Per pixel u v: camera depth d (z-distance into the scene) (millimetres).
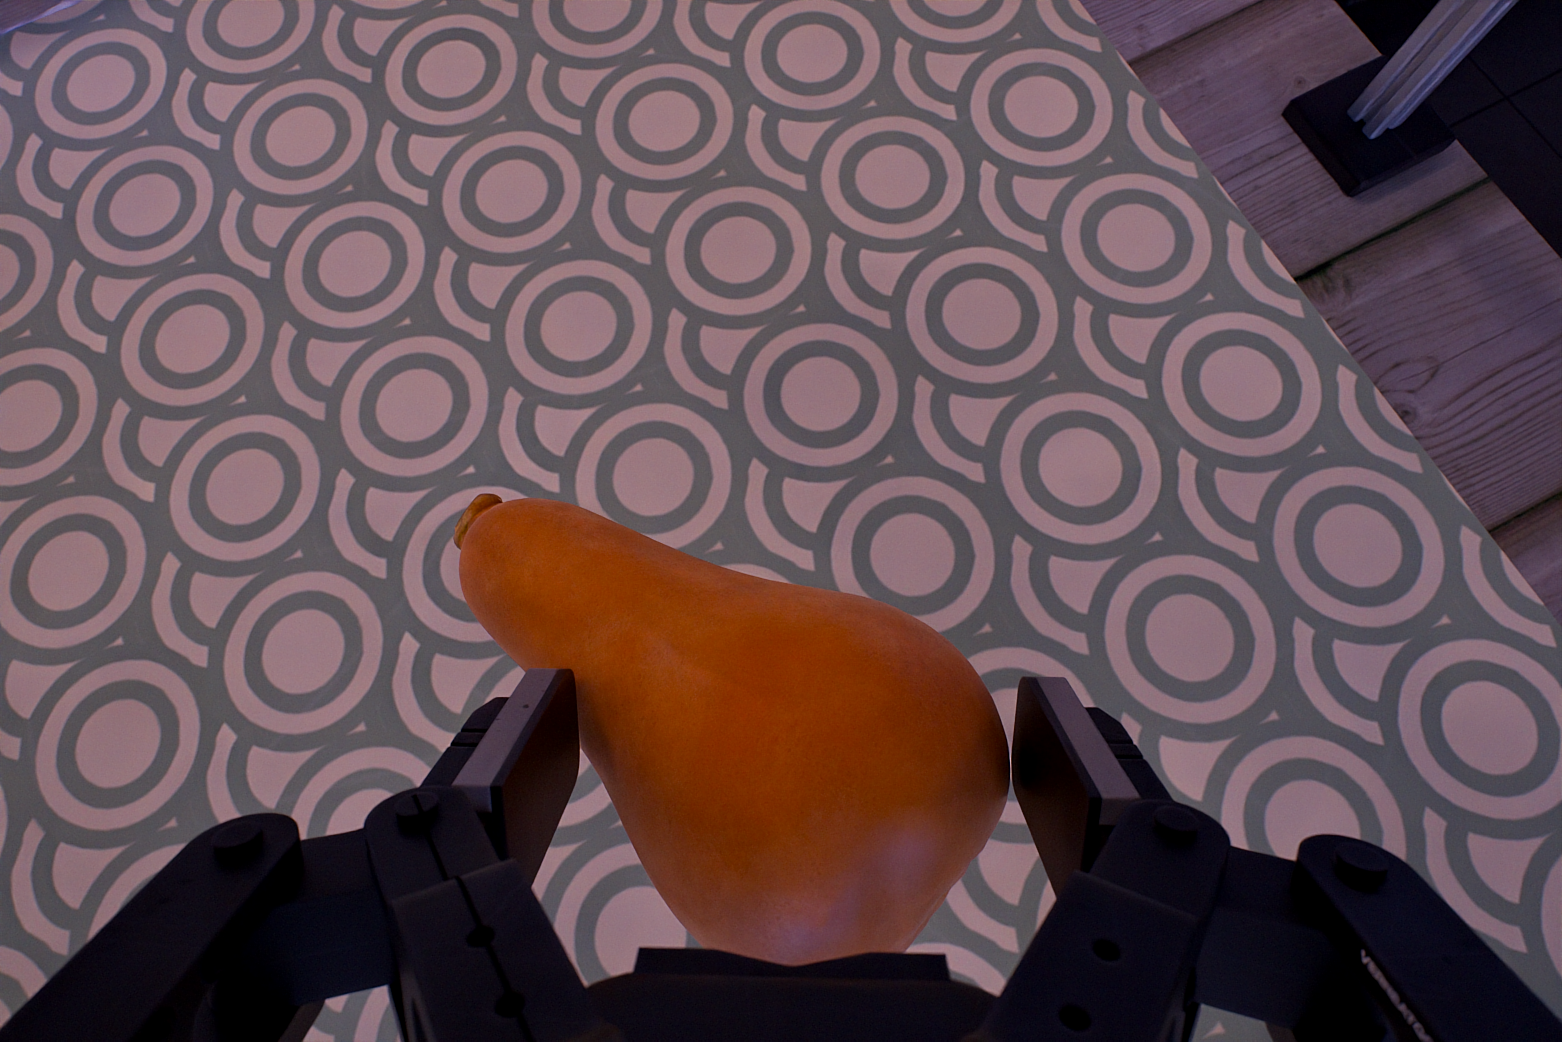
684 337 442
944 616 399
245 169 480
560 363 441
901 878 127
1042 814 132
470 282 455
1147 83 471
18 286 467
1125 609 396
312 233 468
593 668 149
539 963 76
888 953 87
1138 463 414
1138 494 410
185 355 452
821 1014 79
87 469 437
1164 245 443
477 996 73
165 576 421
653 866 138
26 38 511
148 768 397
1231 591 396
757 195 462
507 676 401
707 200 462
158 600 418
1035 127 465
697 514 417
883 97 474
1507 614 388
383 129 483
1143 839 101
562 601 156
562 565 160
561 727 141
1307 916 96
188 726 401
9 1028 75
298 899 98
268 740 398
